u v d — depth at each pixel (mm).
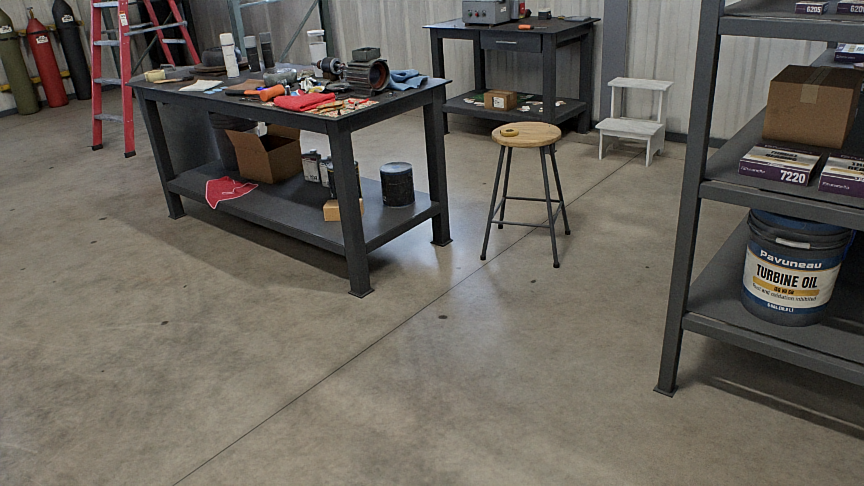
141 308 2930
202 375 2437
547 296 2782
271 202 3350
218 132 3762
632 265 2973
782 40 3836
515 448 1986
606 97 4644
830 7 1638
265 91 2810
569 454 1945
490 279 2951
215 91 3130
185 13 7760
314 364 2455
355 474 1934
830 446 1877
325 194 3398
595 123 4893
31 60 7144
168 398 2322
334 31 6406
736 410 2056
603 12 4520
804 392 2103
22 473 2009
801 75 2063
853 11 1511
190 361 2525
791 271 1825
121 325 2806
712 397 2122
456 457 1970
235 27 5427
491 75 5376
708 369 2255
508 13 4512
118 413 2260
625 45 4393
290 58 7015
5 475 2004
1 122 6795
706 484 1795
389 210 3141
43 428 2206
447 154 4618
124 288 3118
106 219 3964
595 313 2635
